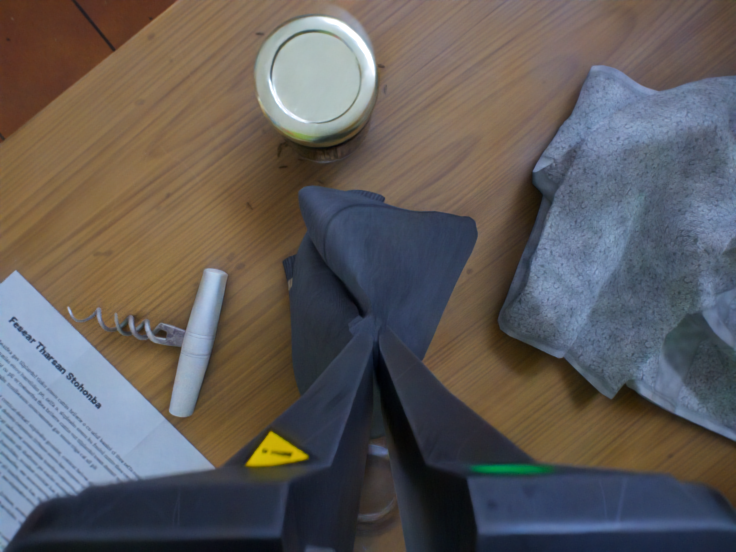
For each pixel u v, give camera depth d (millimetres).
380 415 164
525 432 292
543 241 249
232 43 269
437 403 86
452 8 273
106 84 268
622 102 269
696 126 227
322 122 211
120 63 267
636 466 297
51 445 279
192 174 273
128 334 270
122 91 268
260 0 268
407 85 275
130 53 267
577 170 238
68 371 276
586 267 256
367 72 210
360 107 211
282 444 75
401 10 272
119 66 267
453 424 80
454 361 287
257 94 209
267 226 277
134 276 275
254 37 269
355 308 138
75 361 276
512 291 282
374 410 161
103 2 1112
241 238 277
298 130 210
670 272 244
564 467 61
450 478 57
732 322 281
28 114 1121
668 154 236
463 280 284
